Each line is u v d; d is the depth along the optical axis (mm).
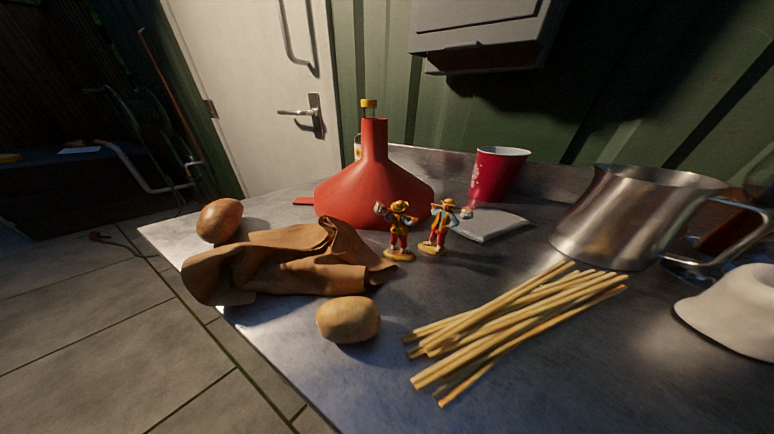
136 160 1760
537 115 429
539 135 444
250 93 904
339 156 790
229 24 770
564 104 400
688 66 312
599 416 146
